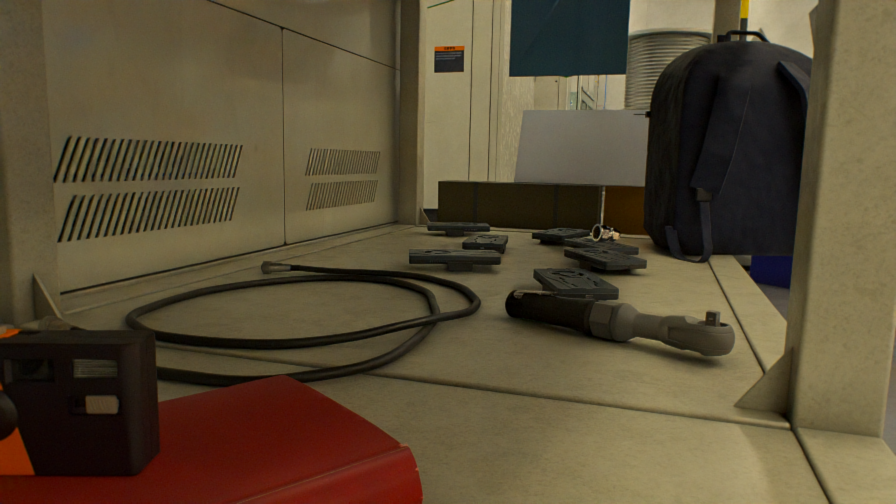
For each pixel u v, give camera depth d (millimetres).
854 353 428
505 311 783
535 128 1784
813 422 441
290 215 1277
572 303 685
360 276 950
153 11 904
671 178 1292
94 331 300
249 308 770
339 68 1431
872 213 415
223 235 1082
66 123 783
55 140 771
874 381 426
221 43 1047
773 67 1252
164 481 284
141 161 901
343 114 1463
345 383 520
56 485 278
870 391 428
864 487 360
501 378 528
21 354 278
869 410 430
